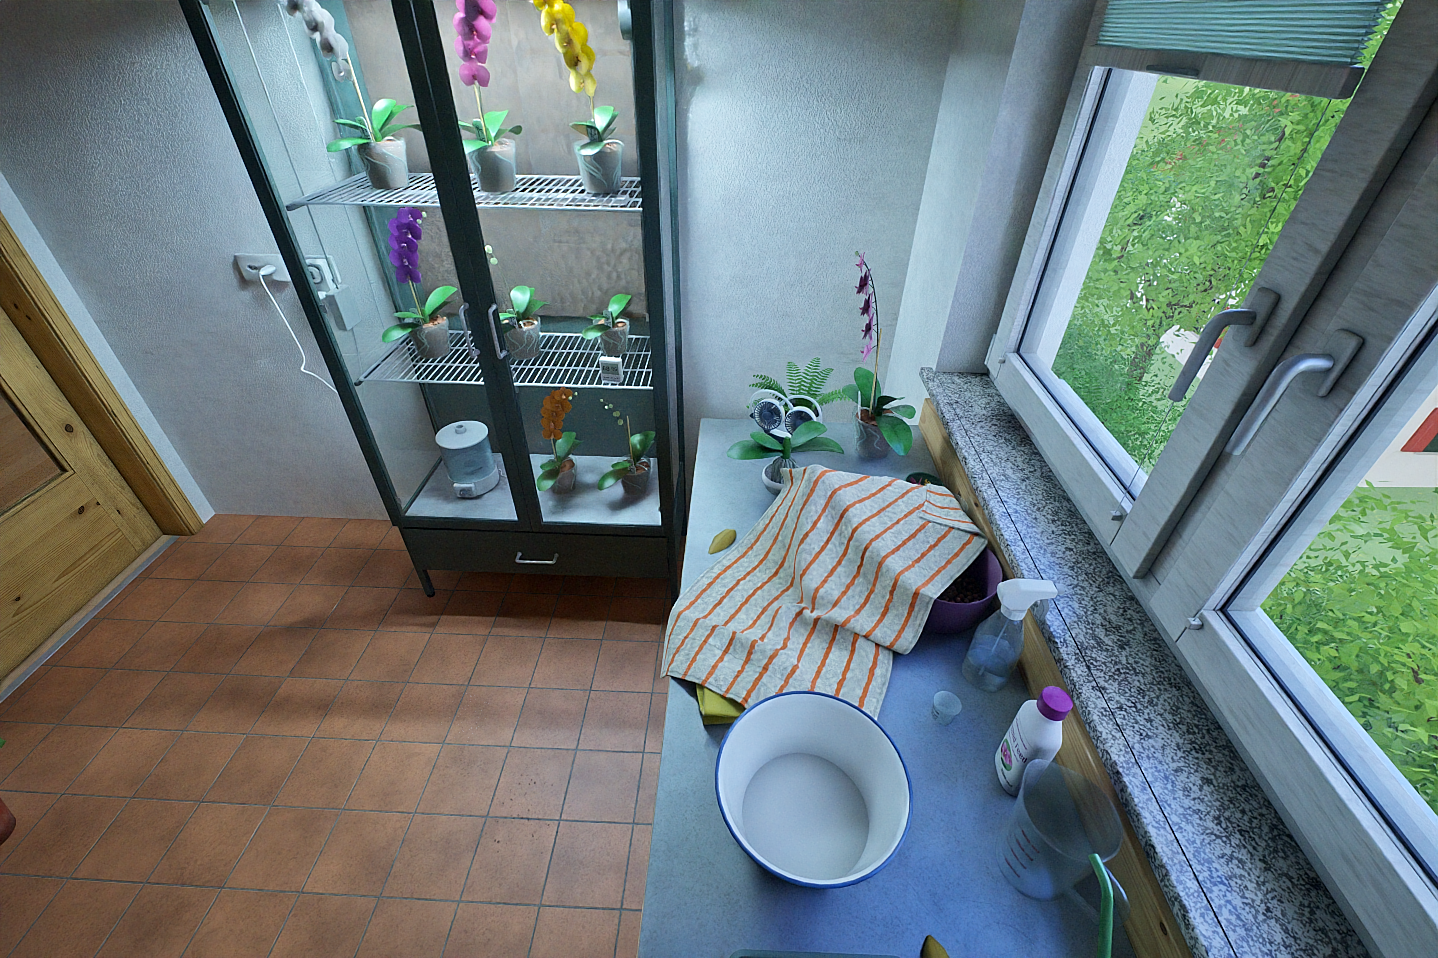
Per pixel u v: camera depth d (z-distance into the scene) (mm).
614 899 1492
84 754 1751
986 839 817
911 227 1811
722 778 777
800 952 685
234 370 2180
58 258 1948
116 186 1809
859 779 863
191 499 2490
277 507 2575
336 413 2277
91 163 1772
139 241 1908
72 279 1990
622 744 1813
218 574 2326
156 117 1694
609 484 2001
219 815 1627
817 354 2069
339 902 1473
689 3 1507
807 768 888
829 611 1078
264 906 1462
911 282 1842
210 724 1836
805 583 1117
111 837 1576
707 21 1528
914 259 1817
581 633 2137
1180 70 827
